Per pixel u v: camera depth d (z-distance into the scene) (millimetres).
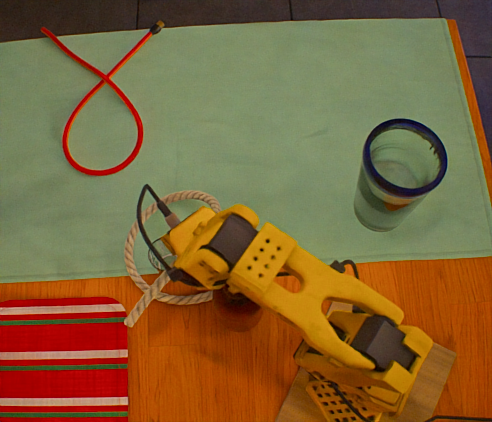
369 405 634
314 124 813
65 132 807
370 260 743
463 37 1767
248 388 690
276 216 766
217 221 497
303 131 809
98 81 844
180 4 1823
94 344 708
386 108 821
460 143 800
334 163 791
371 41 862
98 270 744
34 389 689
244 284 450
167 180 786
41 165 798
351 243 751
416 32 868
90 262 748
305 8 1810
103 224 766
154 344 711
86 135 813
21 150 807
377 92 830
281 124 814
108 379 693
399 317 462
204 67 849
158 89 837
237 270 448
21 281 740
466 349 700
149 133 812
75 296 733
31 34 1796
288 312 453
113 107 828
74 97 835
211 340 712
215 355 705
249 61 852
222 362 702
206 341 711
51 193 783
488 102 1683
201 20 1798
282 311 453
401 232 755
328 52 855
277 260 454
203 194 718
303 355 588
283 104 825
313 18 1795
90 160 799
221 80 841
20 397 685
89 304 726
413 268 739
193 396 688
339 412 662
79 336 712
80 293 734
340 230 758
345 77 840
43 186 787
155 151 802
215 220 500
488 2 1819
